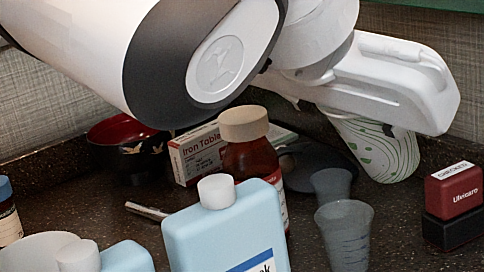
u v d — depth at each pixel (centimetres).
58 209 86.1
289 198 78.8
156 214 78.1
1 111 88.1
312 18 41.9
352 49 47.9
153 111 35.2
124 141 93.8
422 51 44.2
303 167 79.3
